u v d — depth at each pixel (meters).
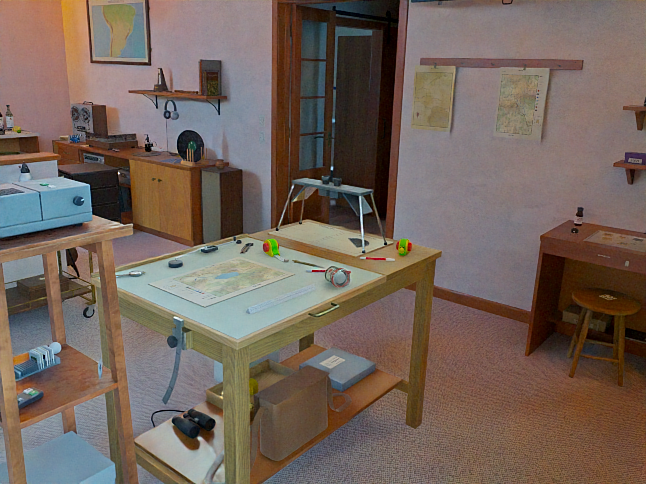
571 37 3.577
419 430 2.846
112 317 1.722
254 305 1.921
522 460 2.647
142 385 3.169
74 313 4.050
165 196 5.638
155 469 2.218
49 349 1.855
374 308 4.292
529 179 3.913
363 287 2.186
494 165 4.047
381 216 7.025
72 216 1.624
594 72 3.535
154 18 6.038
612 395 3.213
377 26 6.330
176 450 2.282
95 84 6.967
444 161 4.281
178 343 1.882
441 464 2.603
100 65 6.822
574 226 3.632
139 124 6.568
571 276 3.835
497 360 3.567
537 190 3.894
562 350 3.723
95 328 3.832
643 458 2.687
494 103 3.961
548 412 3.031
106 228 1.651
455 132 4.182
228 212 5.397
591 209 3.702
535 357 3.620
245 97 5.435
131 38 6.332
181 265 2.322
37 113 7.127
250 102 5.407
